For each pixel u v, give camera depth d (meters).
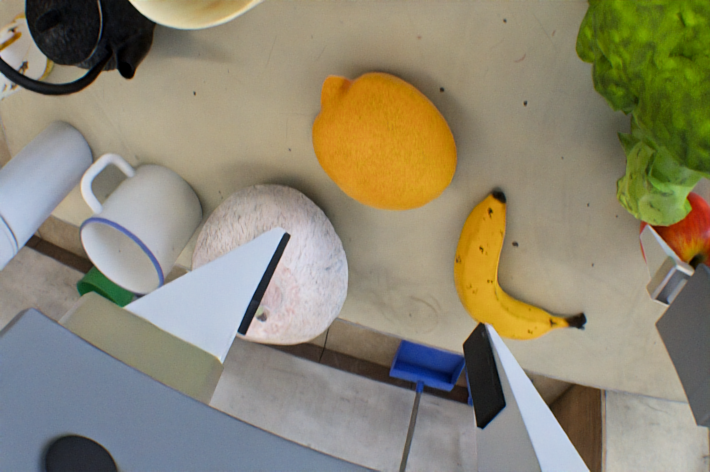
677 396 0.428
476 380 0.107
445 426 1.744
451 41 0.253
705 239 0.228
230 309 0.074
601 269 0.336
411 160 0.241
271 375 1.797
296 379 1.804
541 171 0.295
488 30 0.242
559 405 1.748
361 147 0.238
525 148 0.287
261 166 0.355
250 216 0.298
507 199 0.318
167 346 0.056
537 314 0.368
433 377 1.809
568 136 0.272
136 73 0.321
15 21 0.284
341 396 1.782
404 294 0.414
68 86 0.218
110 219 0.326
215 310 0.072
